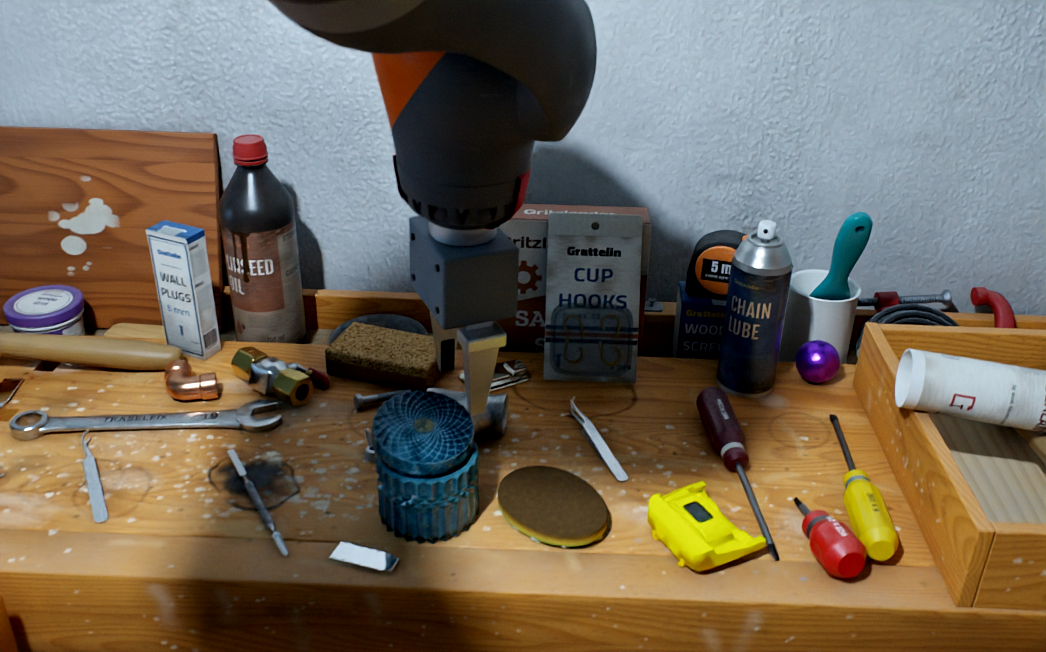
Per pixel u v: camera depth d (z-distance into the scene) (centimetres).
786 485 83.0
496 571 73.1
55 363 97.9
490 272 76.1
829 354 95.1
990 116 104.3
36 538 75.0
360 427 88.9
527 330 101.1
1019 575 69.4
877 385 89.7
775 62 102.7
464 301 76.3
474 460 75.3
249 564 73.1
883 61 102.2
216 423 87.8
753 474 84.2
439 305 76.6
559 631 72.9
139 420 87.6
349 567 73.1
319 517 77.9
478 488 78.7
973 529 68.4
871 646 72.6
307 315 113.2
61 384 94.0
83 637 74.8
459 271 74.8
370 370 94.5
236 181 98.2
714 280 98.7
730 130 106.0
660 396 94.6
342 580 71.9
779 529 78.0
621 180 109.2
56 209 109.2
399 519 75.1
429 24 53.8
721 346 95.2
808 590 72.1
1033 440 80.3
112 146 107.5
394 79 67.7
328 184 110.6
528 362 99.6
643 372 98.5
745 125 105.7
